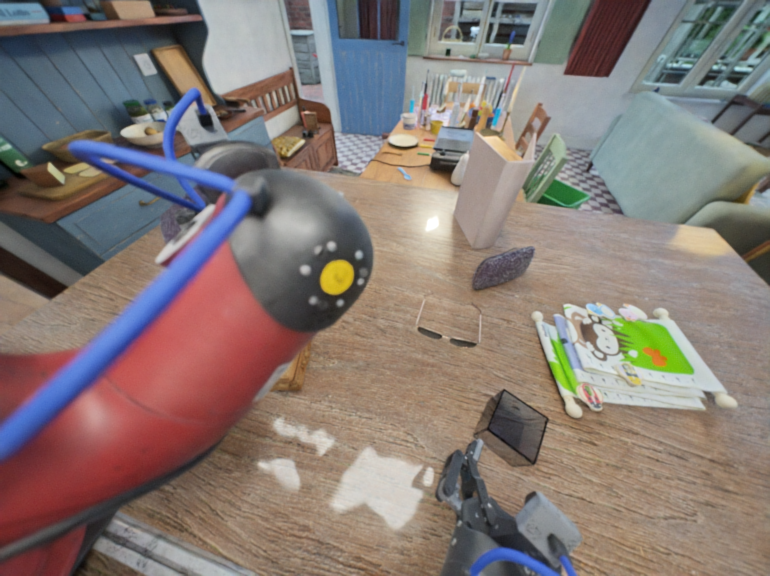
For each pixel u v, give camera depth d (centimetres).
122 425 9.8
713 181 149.1
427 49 309.6
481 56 300.8
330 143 271.3
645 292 65.5
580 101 307.7
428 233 80.5
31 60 97.4
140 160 9.8
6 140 96.0
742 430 44.7
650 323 58.2
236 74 184.9
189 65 149.3
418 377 50.1
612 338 55.5
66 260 114.3
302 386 48.6
